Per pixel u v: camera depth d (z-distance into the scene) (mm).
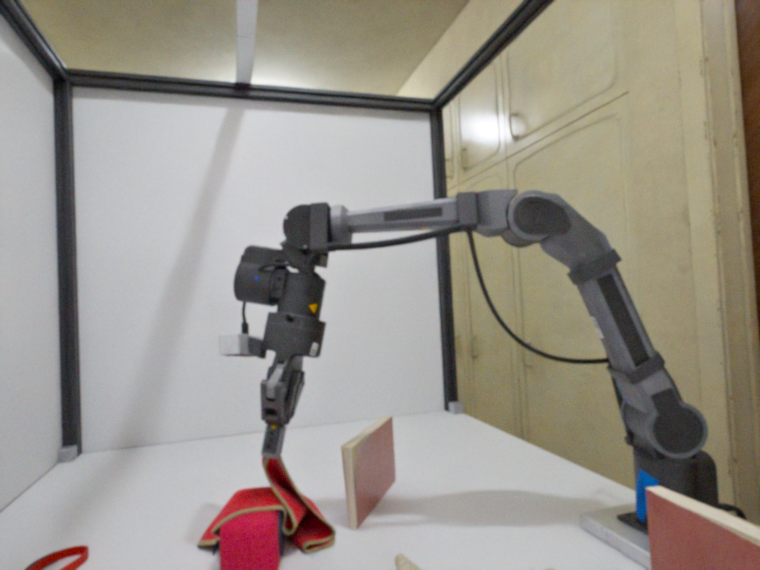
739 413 1186
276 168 1200
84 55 2645
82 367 1059
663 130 1338
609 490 720
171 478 864
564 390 1796
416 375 1281
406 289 1284
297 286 592
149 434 1091
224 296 1151
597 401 1637
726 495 1191
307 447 1015
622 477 1544
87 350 1063
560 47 1750
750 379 1200
